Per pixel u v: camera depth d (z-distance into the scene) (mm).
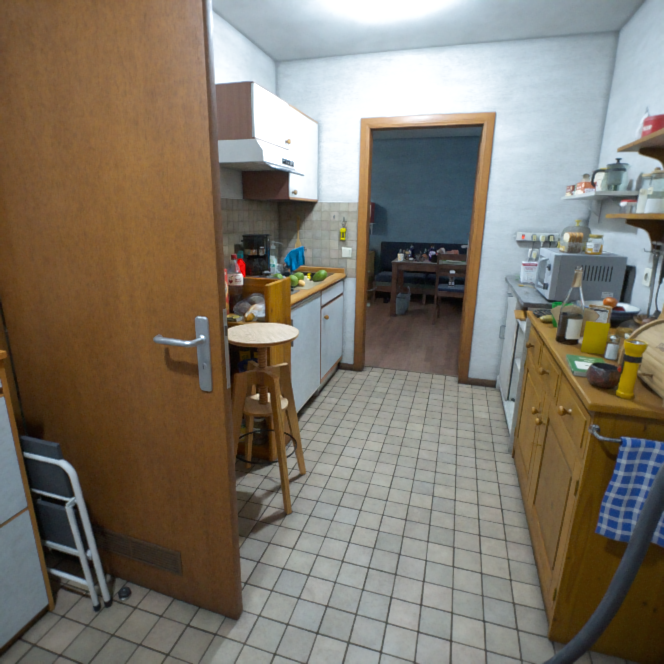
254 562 1682
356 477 2236
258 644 1359
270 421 2271
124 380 1322
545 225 3033
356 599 1525
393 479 2223
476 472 2293
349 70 3153
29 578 1362
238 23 2620
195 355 1206
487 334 3344
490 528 1880
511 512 1983
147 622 1426
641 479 1112
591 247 2138
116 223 1181
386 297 6737
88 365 1358
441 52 2950
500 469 2320
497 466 2348
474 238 3183
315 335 2960
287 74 3290
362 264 3483
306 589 1563
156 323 1223
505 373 2989
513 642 1373
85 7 1048
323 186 3429
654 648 1280
